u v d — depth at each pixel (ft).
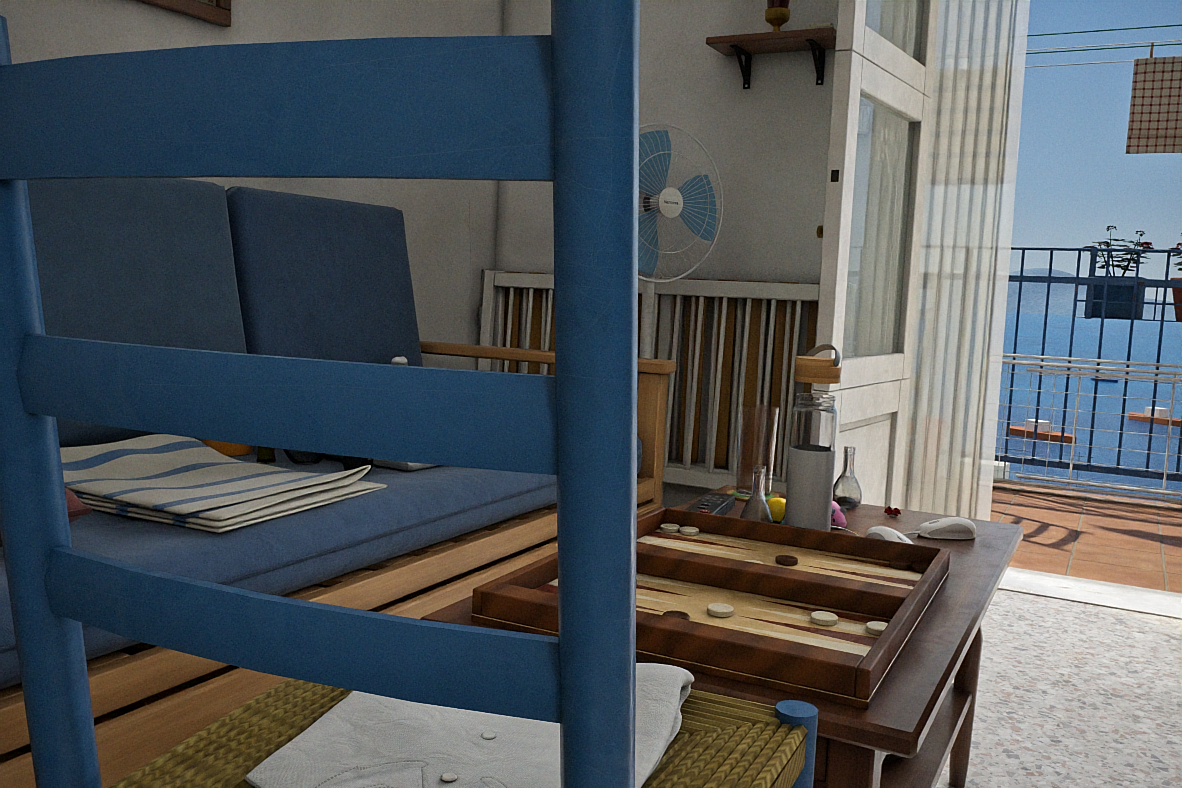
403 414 1.350
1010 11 9.168
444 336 10.488
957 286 9.426
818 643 3.260
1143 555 10.440
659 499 8.347
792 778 2.358
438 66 1.249
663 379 8.204
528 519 6.608
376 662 1.451
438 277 10.310
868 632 3.378
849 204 7.502
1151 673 7.064
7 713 3.501
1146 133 12.761
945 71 9.238
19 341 1.654
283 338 7.528
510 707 1.411
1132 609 8.493
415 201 9.878
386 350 8.526
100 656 3.991
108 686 3.849
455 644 1.421
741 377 9.433
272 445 1.435
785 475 9.242
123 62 1.421
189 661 4.181
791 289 9.199
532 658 1.394
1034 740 5.898
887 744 2.700
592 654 1.329
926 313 9.463
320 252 7.983
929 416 9.491
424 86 1.253
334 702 2.466
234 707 4.317
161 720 3.985
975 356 9.320
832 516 5.015
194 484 5.188
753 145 9.731
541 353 8.599
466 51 1.242
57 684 1.783
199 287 6.912
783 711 2.477
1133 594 8.938
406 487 5.607
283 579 4.673
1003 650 7.403
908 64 8.313
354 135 1.286
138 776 2.070
